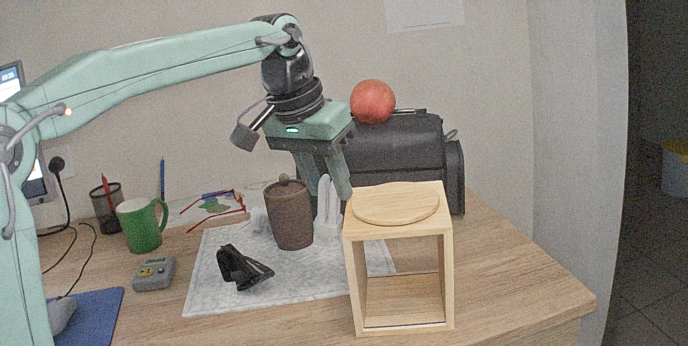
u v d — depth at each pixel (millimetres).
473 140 1377
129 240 971
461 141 1370
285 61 572
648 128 2997
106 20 1068
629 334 1541
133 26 1089
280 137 649
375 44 1232
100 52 384
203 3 1110
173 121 1187
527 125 1399
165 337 715
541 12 1215
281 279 832
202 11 1116
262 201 1157
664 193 2460
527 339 679
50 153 1123
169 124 1188
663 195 2441
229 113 1212
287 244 907
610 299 1309
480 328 651
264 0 1140
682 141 2462
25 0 995
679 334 1460
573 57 1132
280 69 579
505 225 905
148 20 1093
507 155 1416
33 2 1000
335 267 846
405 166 900
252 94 1209
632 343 1495
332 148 607
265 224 997
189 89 1171
